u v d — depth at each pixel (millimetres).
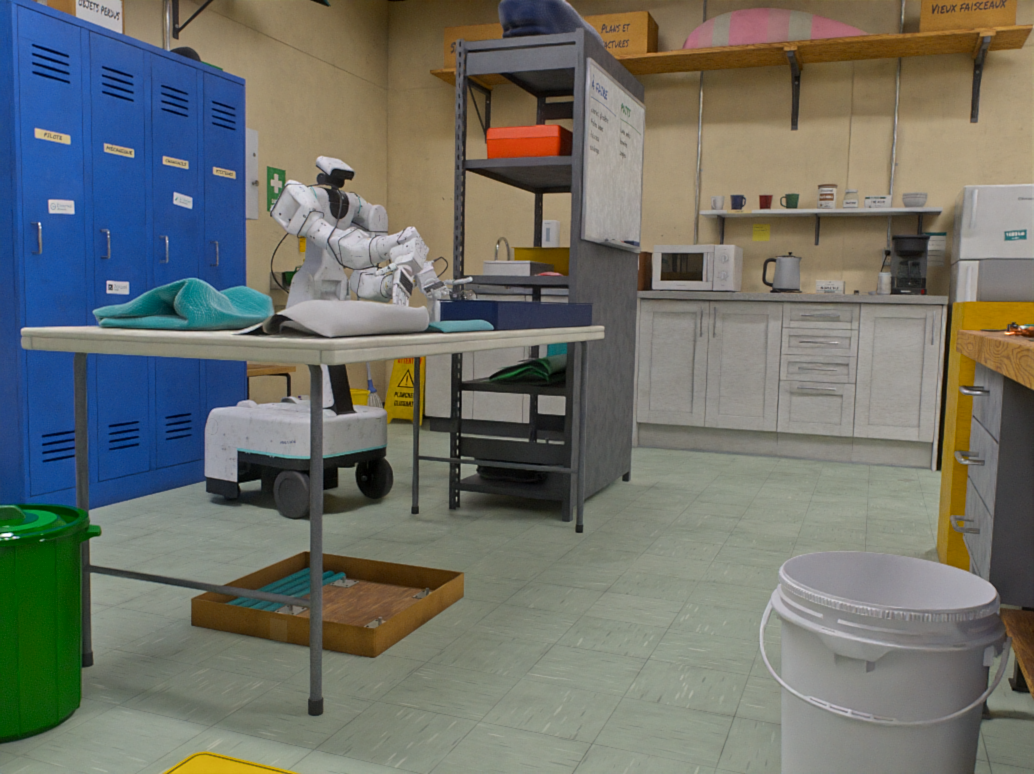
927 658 1296
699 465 4854
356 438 3585
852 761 1344
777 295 5000
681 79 5706
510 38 3495
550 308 2841
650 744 1749
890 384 4877
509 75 4030
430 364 5804
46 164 3268
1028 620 1830
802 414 5049
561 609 2512
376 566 2691
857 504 3965
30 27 3177
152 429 3824
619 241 3736
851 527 3541
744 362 5138
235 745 1709
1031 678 1539
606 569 2903
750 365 5128
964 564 2801
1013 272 2748
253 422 3521
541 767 1653
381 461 3804
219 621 2290
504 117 6139
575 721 1839
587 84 3397
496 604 2542
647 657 2183
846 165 5407
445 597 2483
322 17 5646
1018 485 1443
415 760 1668
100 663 2074
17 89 3143
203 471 4132
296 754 1680
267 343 1731
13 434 3261
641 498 3987
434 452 5080
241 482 3891
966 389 1615
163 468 3896
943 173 5228
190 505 3659
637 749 1728
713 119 5657
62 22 3298
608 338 3891
